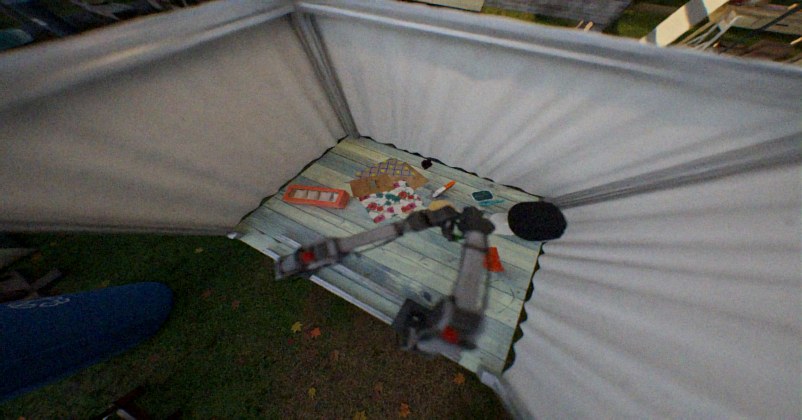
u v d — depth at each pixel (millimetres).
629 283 420
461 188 853
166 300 1151
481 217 465
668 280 364
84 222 371
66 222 351
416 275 660
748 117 317
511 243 724
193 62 397
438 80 514
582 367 390
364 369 1031
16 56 244
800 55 2261
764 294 270
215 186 601
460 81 488
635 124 406
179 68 385
